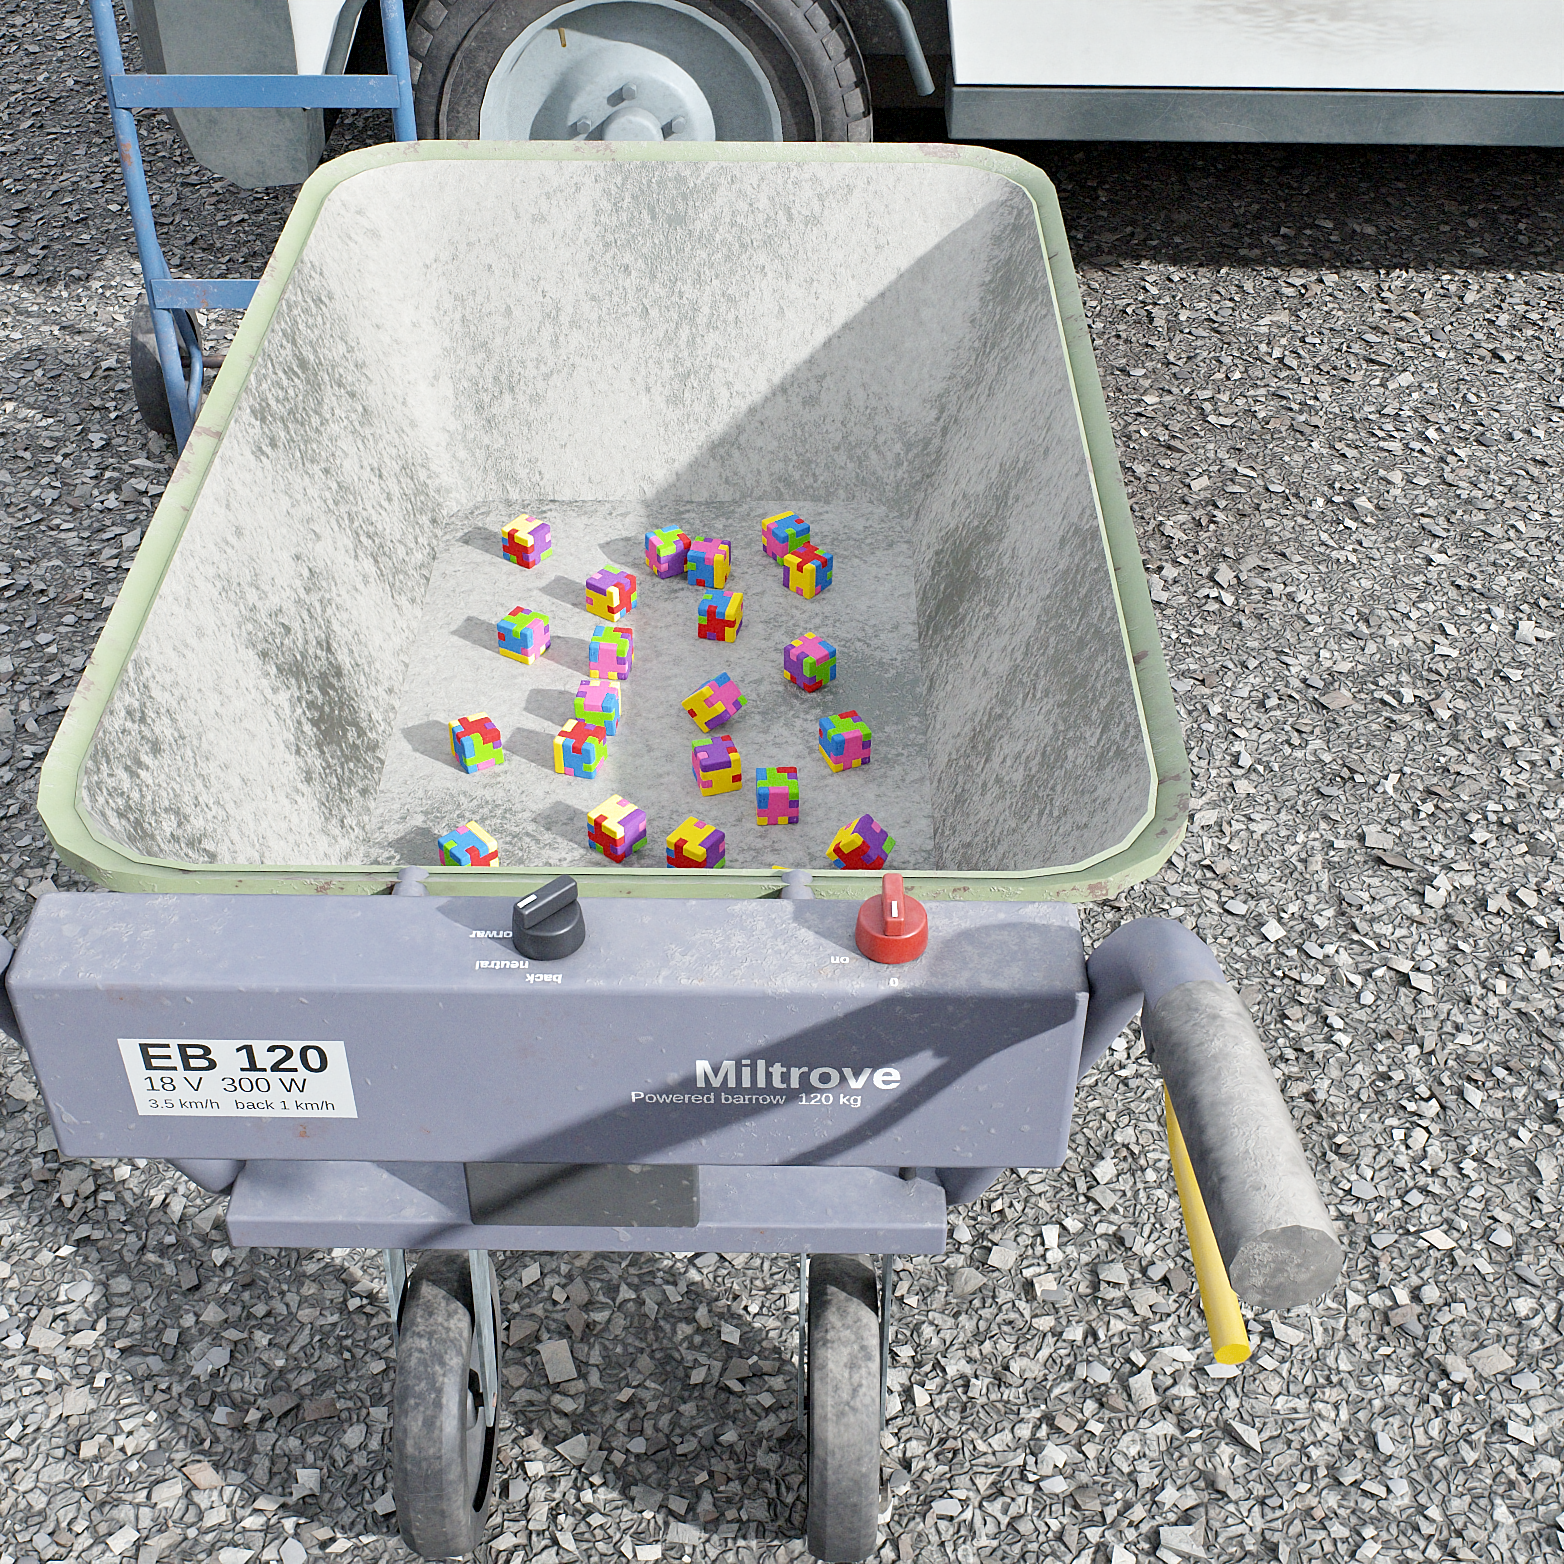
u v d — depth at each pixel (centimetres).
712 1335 177.4
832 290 197.3
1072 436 159.8
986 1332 177.9
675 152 199.0
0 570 267.0
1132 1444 169.4
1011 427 174.6
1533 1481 166.7
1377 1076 200.8
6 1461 167.4
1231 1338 75.7
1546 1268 183.0
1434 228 349.2
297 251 182.8
